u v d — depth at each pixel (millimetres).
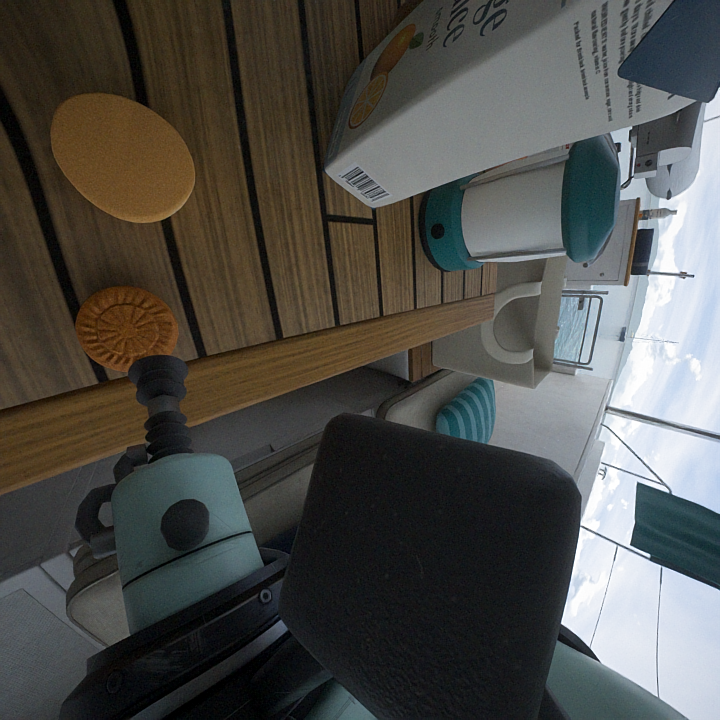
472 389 910
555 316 667
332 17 145
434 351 813
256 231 153
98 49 86
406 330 267
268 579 61
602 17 57
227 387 162
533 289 488
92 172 89
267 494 451
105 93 83
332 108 164
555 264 620
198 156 123
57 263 97
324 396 853
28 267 90
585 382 1916
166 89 105
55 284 98
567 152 152
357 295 216
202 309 143
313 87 151
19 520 388
